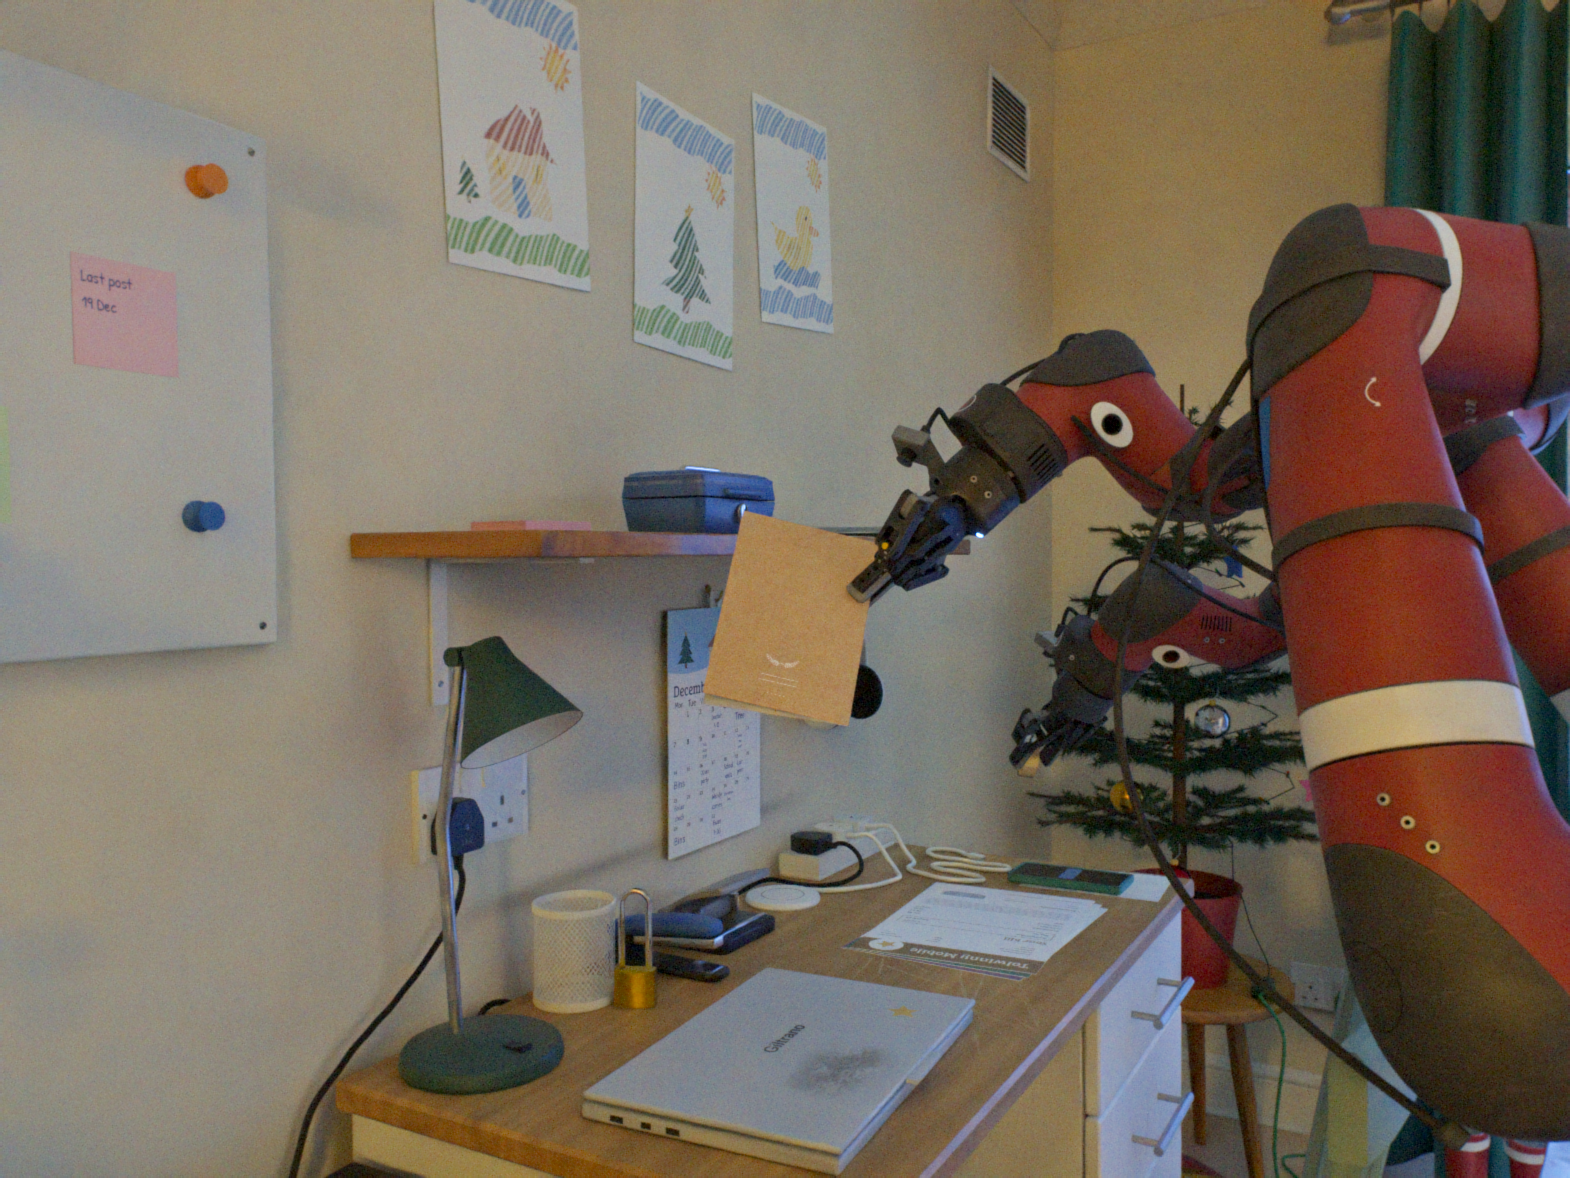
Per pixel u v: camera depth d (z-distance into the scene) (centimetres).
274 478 100.4
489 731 99.7
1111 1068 136.1
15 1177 83.9
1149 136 265.0
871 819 181.3
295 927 102.7
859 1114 92.2
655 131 144.8
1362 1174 78.6
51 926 85.5
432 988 116.1
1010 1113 137.1
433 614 114.9
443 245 116.1
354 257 107.2
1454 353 73.1
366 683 108.8
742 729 161.1
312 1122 104.6
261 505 98.0
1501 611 105.9
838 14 185.0
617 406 139.4
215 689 96.0
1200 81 259.5
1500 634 63.2
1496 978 56.2
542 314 128.3
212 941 96.1
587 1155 91.1
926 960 133.0
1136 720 270.3
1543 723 224.9
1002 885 163.5
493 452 122.2
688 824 150.6
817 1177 87.3
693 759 151.3
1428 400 67.4
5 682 82.7
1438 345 72.5
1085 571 274.8
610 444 138.4
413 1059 104.2
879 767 200.8
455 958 108.9
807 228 177.0
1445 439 107.6
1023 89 257.3
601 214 136.5
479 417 120.5
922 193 212.9
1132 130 266.7
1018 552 258.7
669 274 147.5
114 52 88.7
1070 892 160.0
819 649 109.2
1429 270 69.8
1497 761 59.8
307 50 102.8
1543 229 74.2
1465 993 56.8
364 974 109.1
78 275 85.3
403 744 112.6
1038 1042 111.1
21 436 82.2
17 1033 83.8
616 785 140.1
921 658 215.1
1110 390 111.7
